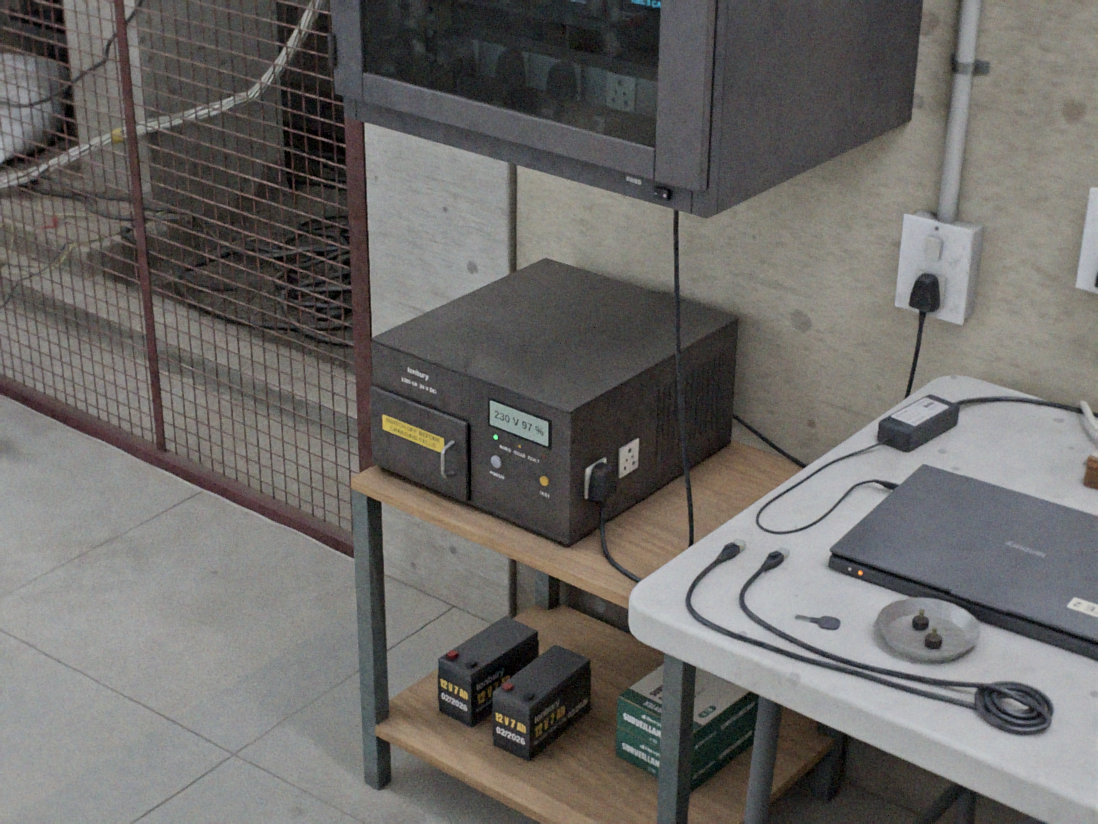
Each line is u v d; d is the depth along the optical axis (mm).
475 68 2318
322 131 5494
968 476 2069
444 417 2445
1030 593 1851
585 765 2647
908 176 2372
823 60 2125
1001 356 2377
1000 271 2335
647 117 2307
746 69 2003
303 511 3459
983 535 1951
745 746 2677
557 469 2355
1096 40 2152
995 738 1683
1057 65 2192
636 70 2195
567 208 2759
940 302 2355
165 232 4491
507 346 2471
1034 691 1742
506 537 2422
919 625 1829
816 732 2720
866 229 2440
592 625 2966
